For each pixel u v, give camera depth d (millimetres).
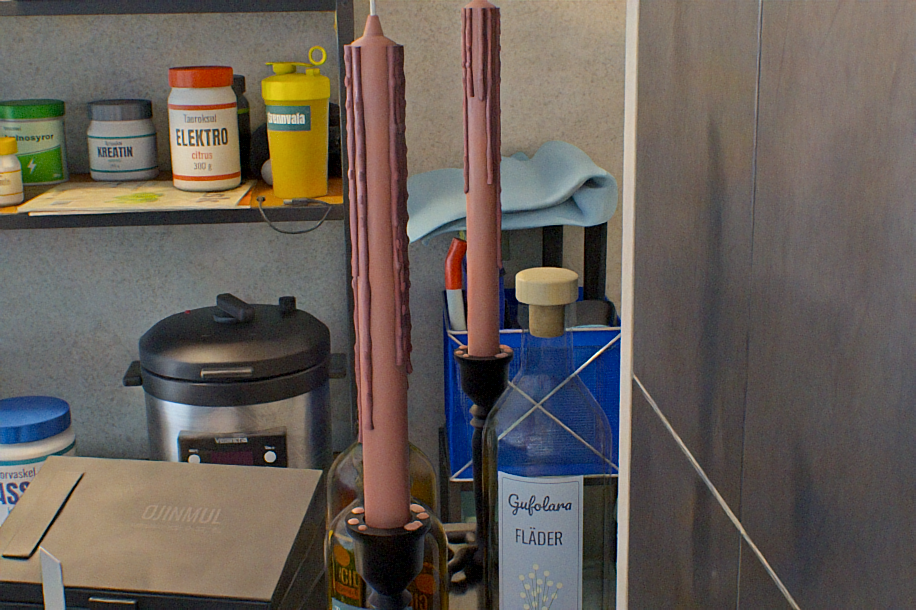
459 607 895
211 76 1773
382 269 602
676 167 890
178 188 1826
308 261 2154
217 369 1798
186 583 849
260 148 1939
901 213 525
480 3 857
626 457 1087
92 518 911
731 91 755
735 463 772
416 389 2223
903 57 518
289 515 900
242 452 1831
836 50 589
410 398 2226
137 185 1874
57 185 1942
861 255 568
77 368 2164
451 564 934
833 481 611
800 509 659
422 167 2132
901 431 532
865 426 570
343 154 1727
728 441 786
